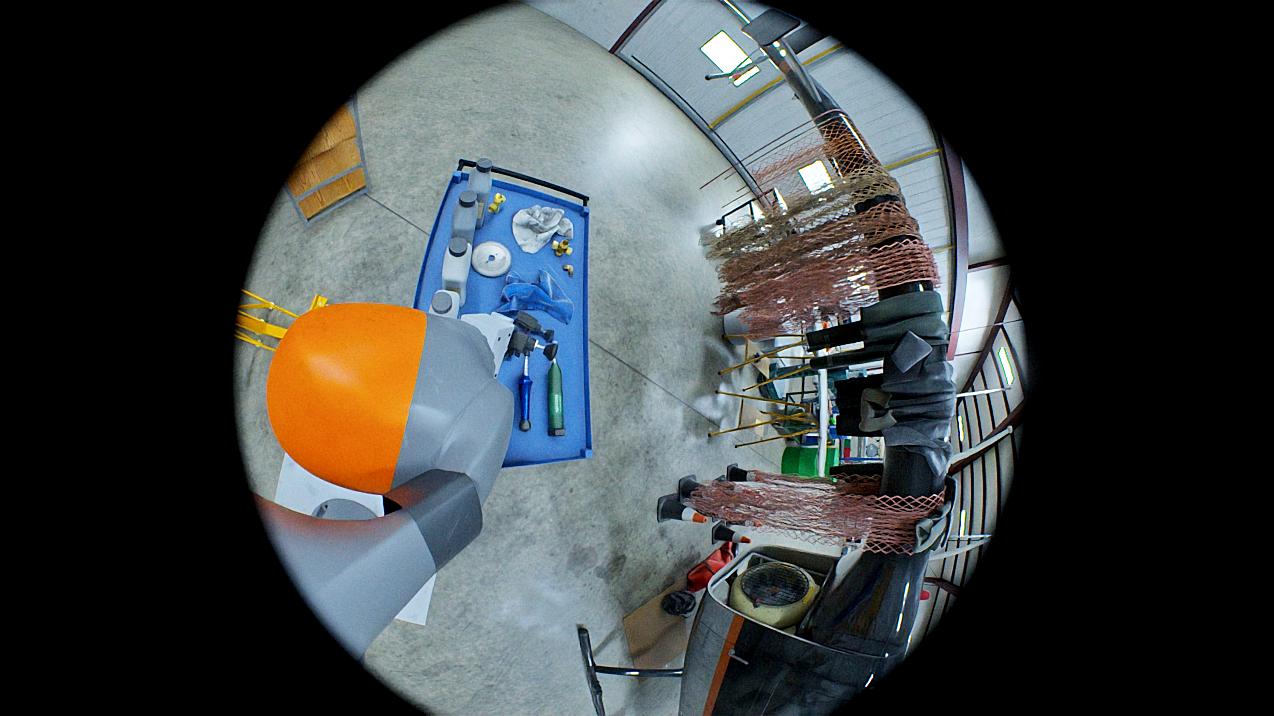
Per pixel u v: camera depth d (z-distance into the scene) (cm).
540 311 73.5
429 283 54.0
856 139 76.0
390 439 9.2
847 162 85.6
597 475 170.7
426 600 37.8
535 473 145.3
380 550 5.2
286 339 5.5
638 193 237.8
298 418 5.7
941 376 61.8
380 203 94.9
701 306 271.2
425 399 10.7
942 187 221.4
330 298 79.6
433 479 9.6
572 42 216.7
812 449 340.3
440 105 110.2
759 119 344.7
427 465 10.8
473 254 61.0
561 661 121.8
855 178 84.6
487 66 131.9
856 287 91.3
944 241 312.6
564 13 190.4
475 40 115.7
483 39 121.8
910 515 63.1
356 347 8.0
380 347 9.1
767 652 77.0
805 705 43.7
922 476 63.4
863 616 56.8
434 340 12.2
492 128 142.0
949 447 55.2
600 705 117.5
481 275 63.2
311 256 68.8
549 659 117.4
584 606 145.2
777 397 317.8
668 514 193.2
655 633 176.4
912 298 68.7
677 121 350.2
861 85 170.0
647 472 197.4
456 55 106.9
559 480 153.8
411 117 96.8
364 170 72.7
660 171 272.4
